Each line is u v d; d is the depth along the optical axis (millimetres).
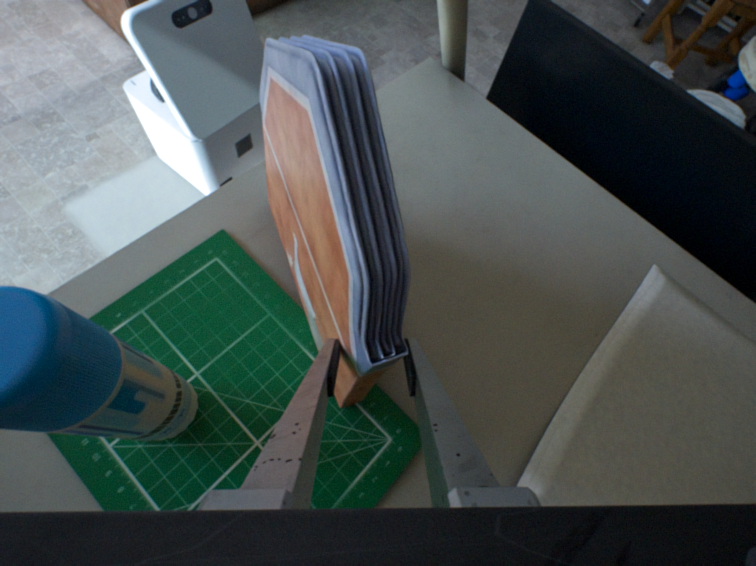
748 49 1483
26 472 184
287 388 215
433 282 261
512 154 324
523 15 325
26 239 1123
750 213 304
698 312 283
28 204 1169
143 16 811
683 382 257
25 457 186
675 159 316
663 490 225
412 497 205
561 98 351
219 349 219
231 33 965
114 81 1417
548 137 388
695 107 283
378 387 223
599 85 320
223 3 922
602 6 2188
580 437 230
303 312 235
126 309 220
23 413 89
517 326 257
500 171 314
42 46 1433
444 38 307
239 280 237
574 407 238
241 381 213
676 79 1995
